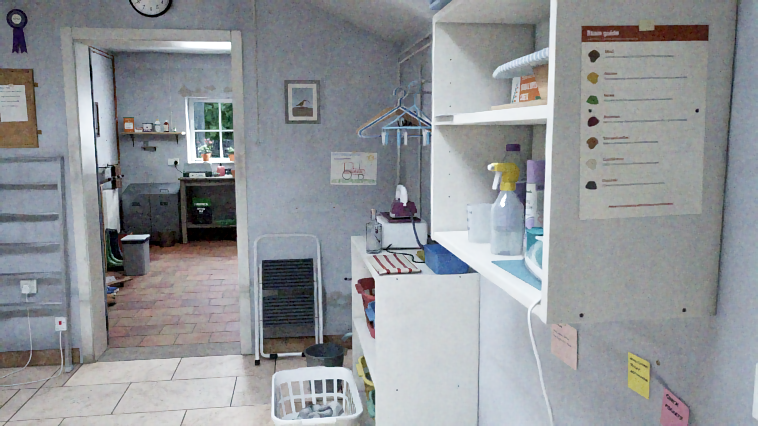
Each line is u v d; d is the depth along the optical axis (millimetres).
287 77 3723
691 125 949
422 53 3162
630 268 967
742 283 941
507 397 2003
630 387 1259
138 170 8169
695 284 987
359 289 2836
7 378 3531
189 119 8382
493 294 2118
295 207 3830
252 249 3826
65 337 3594
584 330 1462
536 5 1435
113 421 2996
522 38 1686
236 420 2999
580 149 928
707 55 938
